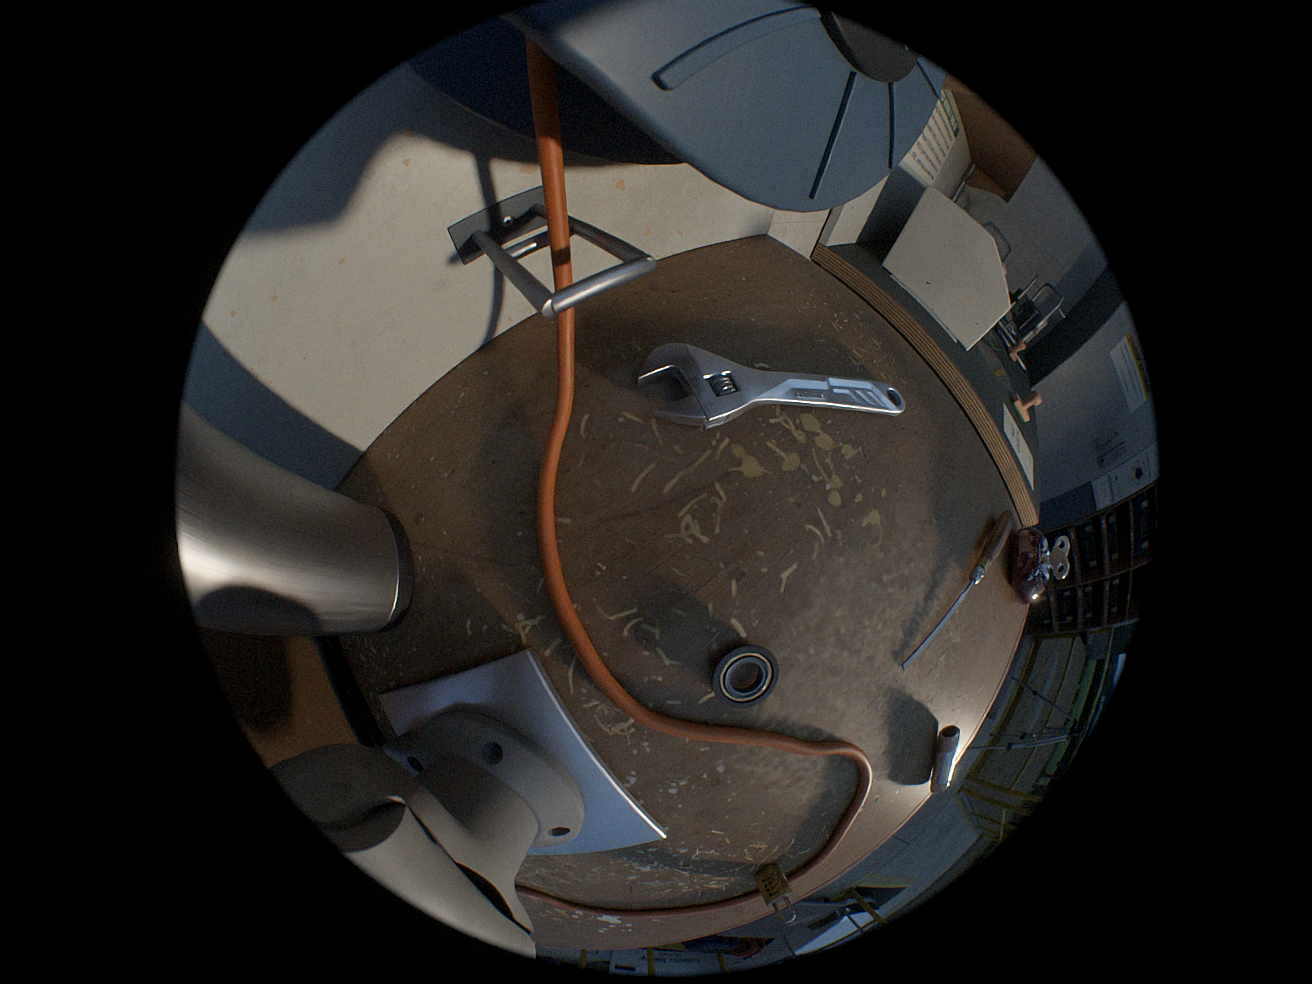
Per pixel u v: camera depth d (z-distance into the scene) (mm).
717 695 111
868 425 172
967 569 141
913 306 317
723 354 181
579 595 131
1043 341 414
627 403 165
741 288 209
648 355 177
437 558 129
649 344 181
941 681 112
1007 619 123
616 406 164
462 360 171
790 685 119
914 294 331
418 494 140
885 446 168
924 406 186
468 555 132
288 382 56
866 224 331
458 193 72
